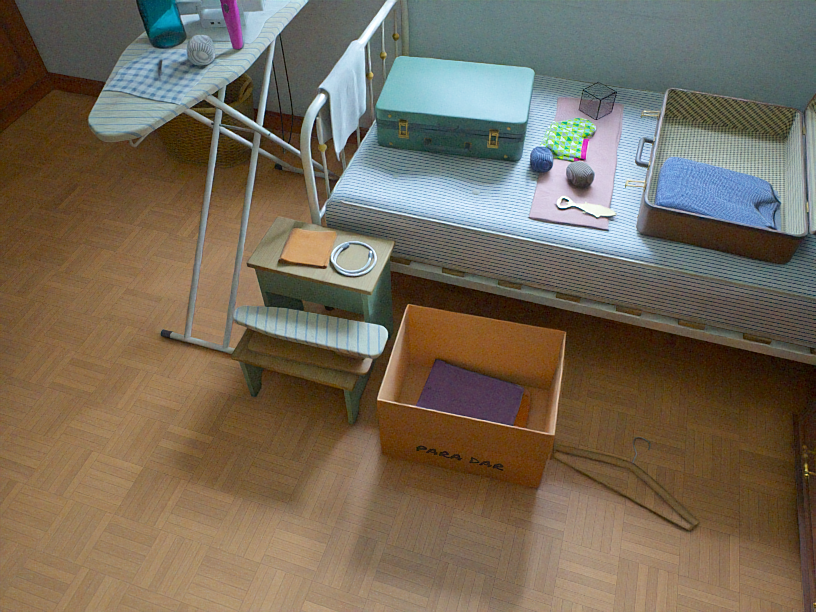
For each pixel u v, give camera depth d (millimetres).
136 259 2499
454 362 2096
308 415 2045
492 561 1747
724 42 2166
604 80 2386
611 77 2370
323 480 1904
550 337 1893
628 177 1994
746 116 2087
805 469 1685
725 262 1753
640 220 1805
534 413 2032
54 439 2005
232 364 2176
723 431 1985
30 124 3088
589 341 2213
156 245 2547
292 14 1909
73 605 1692
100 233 2596
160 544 1791
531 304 2322
